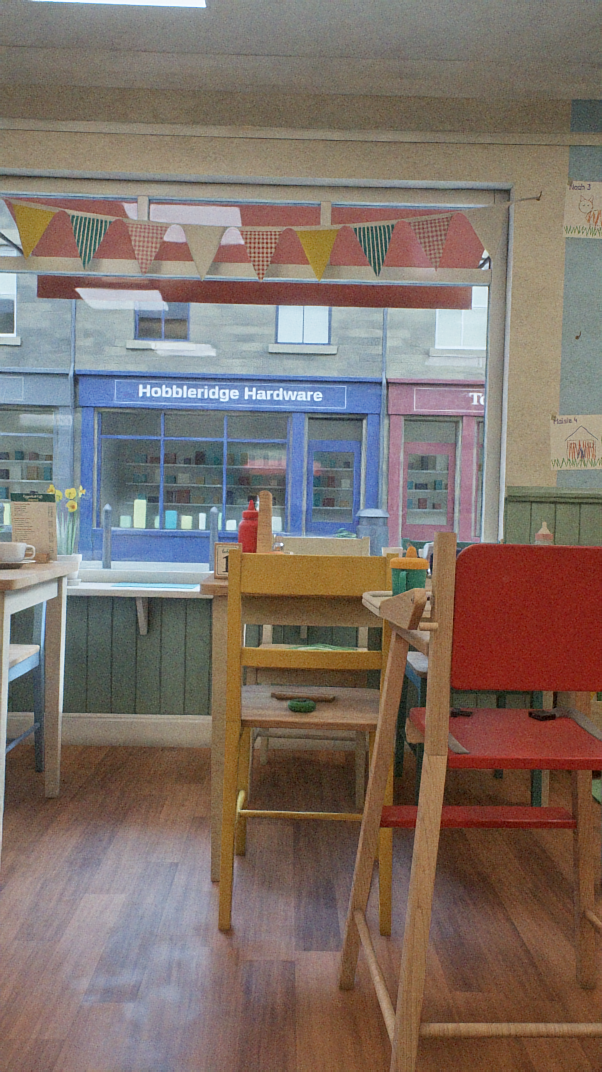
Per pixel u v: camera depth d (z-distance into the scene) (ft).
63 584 8.837
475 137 10.722
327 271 11.038
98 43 10.291
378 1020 5.179
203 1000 5.341
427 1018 5.214
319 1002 5.348
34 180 10.978
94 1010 5.218
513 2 9.296
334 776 9.847
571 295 10.835
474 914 6.563
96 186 10.986
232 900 6.687
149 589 10.331
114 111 10.730
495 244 10.789
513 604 4.109
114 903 6.599
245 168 10.761
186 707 10.937
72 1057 4.782
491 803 9.075
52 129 10.699
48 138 10.733
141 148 10.745
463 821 5.355
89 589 10.298
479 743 4.394
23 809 8.578
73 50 10.434
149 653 10.915
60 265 11.009
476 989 5.543
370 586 6.091
